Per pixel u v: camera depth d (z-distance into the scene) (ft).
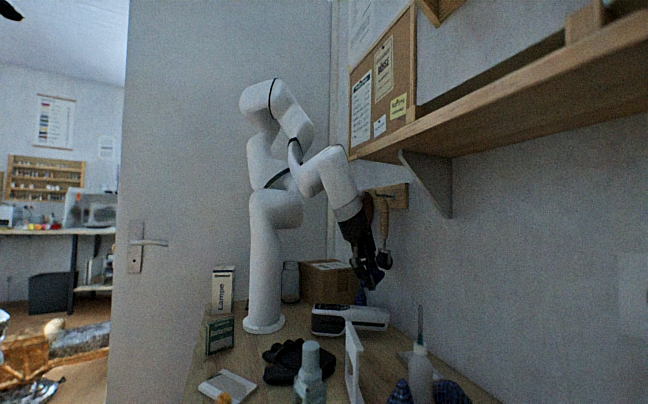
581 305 1.125
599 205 1.082
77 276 10.856
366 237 1.966
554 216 1.230
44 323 5.480
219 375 1.479
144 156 2.890
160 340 2.909
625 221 1.009
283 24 3.732
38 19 7.978
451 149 1.572
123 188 2.791
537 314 1.282
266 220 2.128
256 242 2.142
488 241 1.538
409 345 1.966
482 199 1.585
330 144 3.944
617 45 0.630
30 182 10.926
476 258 1.609
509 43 1.463
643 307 0.938
